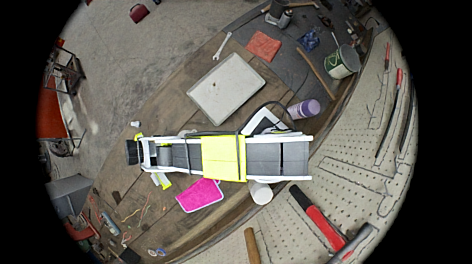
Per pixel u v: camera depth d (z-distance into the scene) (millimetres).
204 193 654
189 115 671
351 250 110
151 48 1599
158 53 1596
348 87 586
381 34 440
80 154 1555
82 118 1572
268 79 675
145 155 294
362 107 401
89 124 1570
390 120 208
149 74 1587
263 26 685
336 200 263
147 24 1612
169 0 1627
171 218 655
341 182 292
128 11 1628
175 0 1626
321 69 678
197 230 653
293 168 189
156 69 1589
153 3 1627
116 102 1578
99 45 1610
